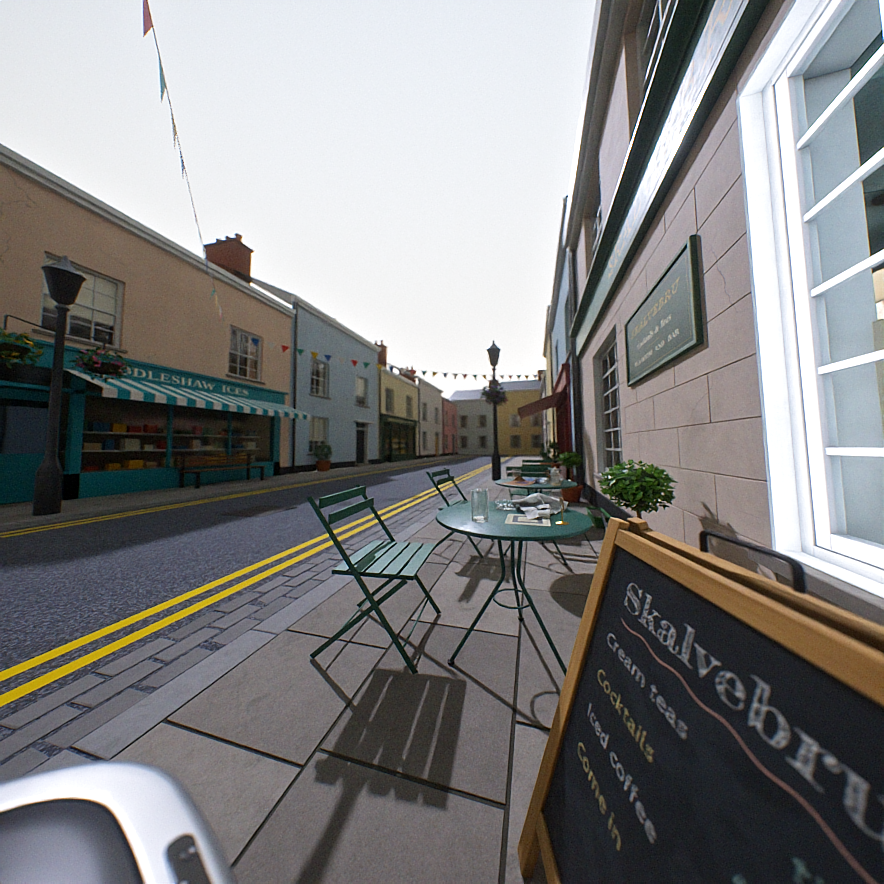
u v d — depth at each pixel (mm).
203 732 862
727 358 1185
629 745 432
